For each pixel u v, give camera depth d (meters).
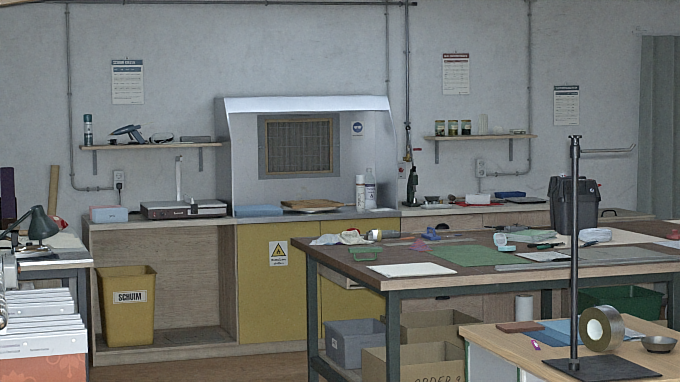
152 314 7.591
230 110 7.734
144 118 7.980
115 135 7.934
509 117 8.737
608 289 6.947
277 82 8.220
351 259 5.723
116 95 7.909
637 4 8.964
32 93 7.759
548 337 3.907
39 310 3.210
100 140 7.908
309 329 6.514
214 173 8.145
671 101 8.917
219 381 7.047
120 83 7.910
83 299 5.908
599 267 5.380
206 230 8.148
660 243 6.121
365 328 6.560
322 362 6.395
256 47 8.159
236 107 7.757
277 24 8.188
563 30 8.806
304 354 7.729
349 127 8.274
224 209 7.592
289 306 7.727
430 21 8.503
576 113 8.883
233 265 7.680
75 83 7.833
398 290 5.199
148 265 7.916
